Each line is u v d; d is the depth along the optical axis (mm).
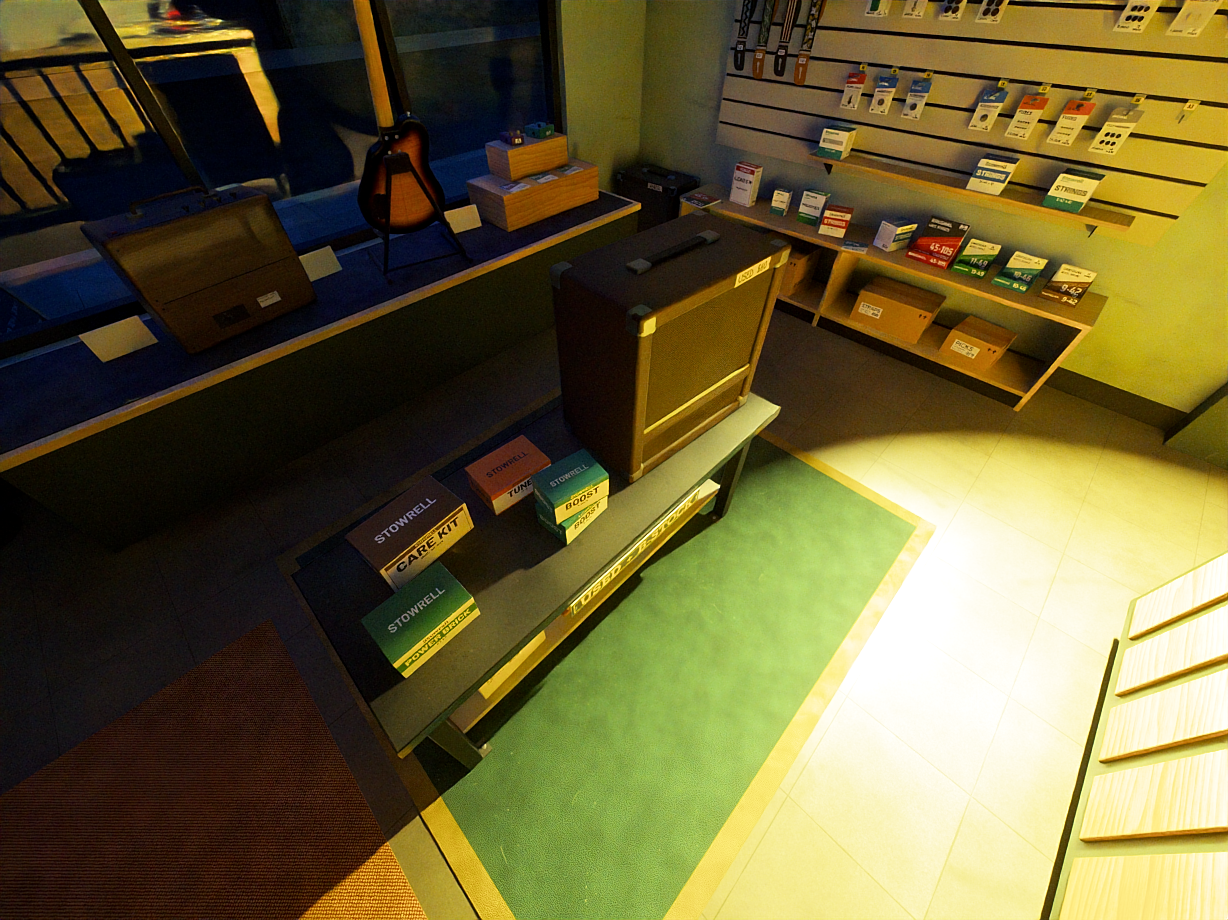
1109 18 1473
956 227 1936
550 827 1057
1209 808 749
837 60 2016
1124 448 1838
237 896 985
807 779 1118
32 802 1097
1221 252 1571
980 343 1994
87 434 1331
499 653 833
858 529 1589
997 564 1500
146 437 1445
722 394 1164
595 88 2522
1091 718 1201
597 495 956
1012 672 1278
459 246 1960
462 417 1992
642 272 871
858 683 1262
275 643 1345
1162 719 941
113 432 1381
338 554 972
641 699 1236
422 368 2028
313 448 1861
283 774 1131
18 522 1622
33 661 1319
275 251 1583
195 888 994
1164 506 1648
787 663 1295
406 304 1809
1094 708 1216
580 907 969
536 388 2119
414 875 1008
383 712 770
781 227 2287
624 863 1015
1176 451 1825
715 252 931
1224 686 867
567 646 1331
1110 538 1562
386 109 1557
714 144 2605
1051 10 1544
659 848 1031
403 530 905
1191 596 1094
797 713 1210
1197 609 1060
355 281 1879
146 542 1582
